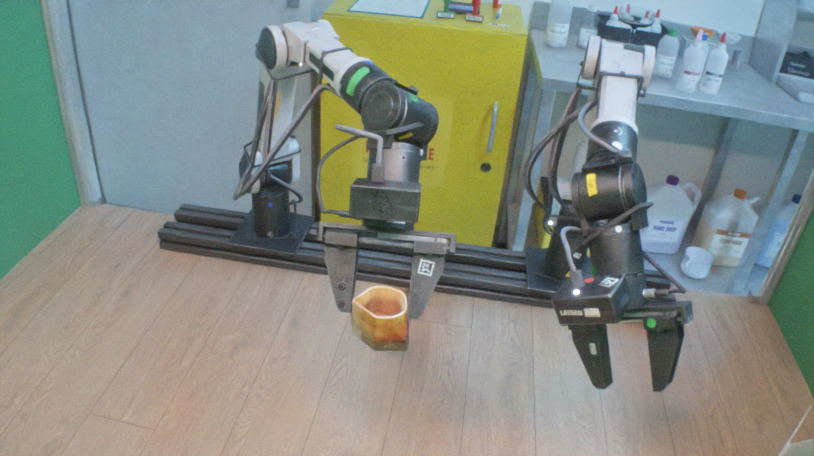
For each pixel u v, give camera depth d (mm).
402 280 1060
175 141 2294
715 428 829
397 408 836
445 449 781
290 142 1015
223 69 2091
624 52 755
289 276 1070
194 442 757
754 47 1917
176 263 1076
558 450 789
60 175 1127
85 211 1197
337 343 937
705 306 1076
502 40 1634
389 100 634
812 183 949
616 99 709
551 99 1630
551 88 1586
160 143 2313
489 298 1052
